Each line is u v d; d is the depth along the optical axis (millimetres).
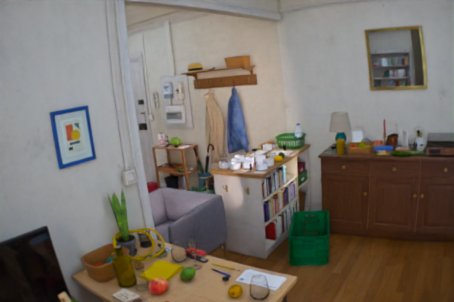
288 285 1441
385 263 2520
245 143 4121
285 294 1405
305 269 2715
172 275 1627
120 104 1986
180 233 2379
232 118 4181
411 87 2962
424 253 2486
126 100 2001
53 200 1603
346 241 3062
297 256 2778
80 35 1750
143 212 2092
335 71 3441
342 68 3389
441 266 2210
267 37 3845
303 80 3679
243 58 3863
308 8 3477
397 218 2810
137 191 2078
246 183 2985
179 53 4666
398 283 2190
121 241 1869
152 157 5336
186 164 4940
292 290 2438
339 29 3328
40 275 1323
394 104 3114
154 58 4970
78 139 1734
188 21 4481
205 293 1458
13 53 1428
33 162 1522
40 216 1531
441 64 2745
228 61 3966
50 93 1609
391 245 2783
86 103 1793
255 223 2999
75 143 1718
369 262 2602
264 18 3474
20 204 1444
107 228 1876
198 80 4522
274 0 3610
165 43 4792
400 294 2048
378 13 3044
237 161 3207
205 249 2627
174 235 2327
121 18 1968
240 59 3866
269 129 4038
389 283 2226
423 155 2647
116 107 1951
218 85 4344
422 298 1911
